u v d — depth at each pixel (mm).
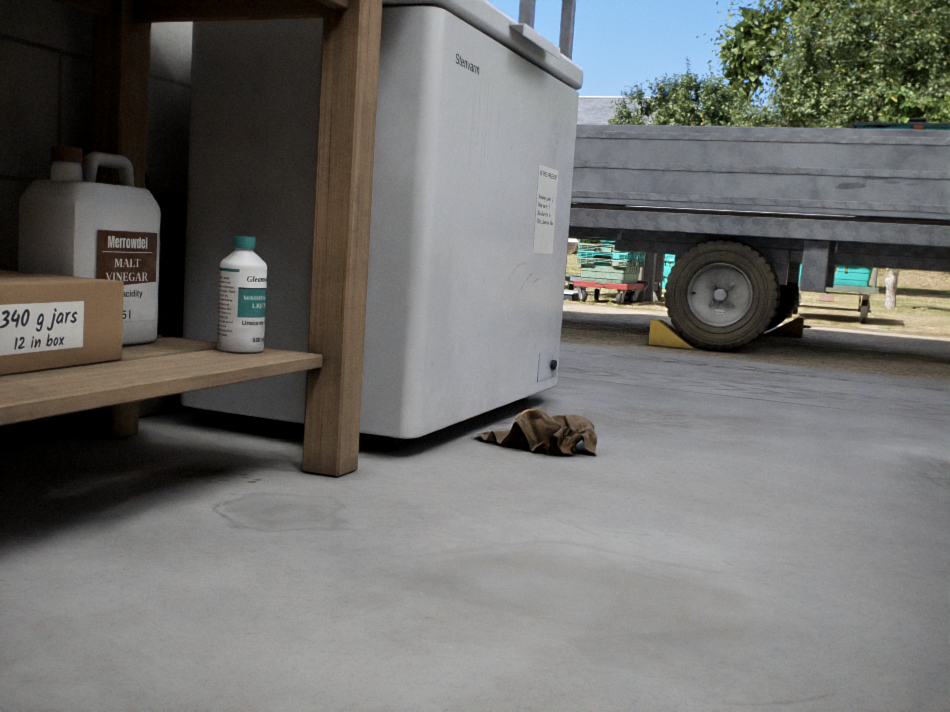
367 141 1566
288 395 1816
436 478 1634
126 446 1719
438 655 935
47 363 1226
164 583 1076
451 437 1987
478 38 1818
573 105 2420
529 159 2154
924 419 2653
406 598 1078
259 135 1796
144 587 1060
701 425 2325
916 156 3847
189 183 1865
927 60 14872
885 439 2298
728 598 1146
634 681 906
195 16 1648
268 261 1810
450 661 924
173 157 1993
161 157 1959
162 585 1070
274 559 1178
